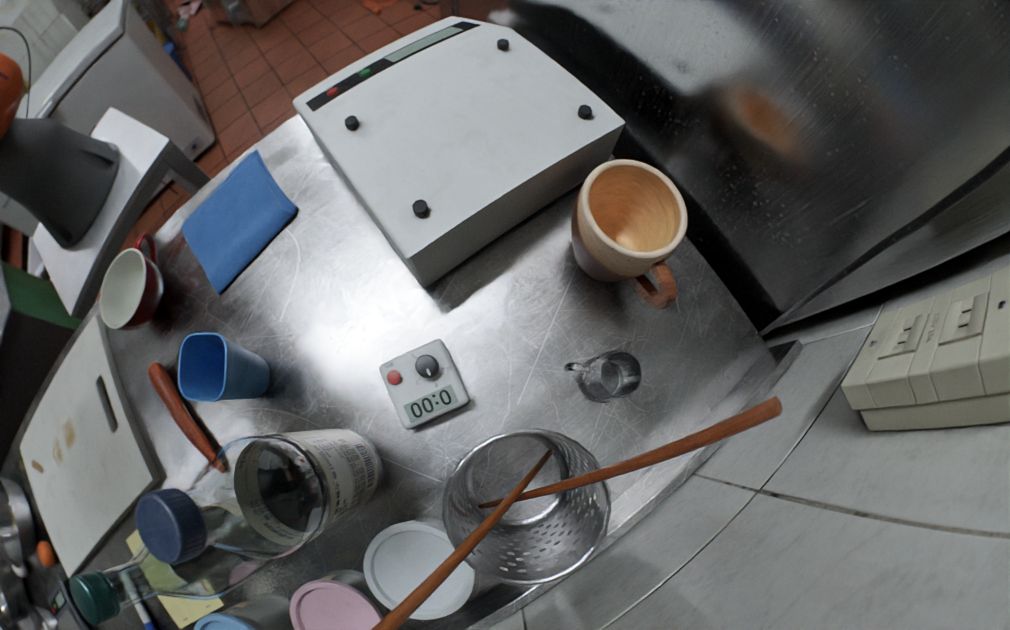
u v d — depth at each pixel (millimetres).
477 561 258
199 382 332
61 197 381
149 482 354
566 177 402
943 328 113
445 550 318
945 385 100
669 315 423
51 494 331
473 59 380
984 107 72
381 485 384
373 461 357
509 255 434
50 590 294
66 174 373
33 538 302
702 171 382
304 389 402
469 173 348
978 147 93
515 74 375
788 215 310
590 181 333
